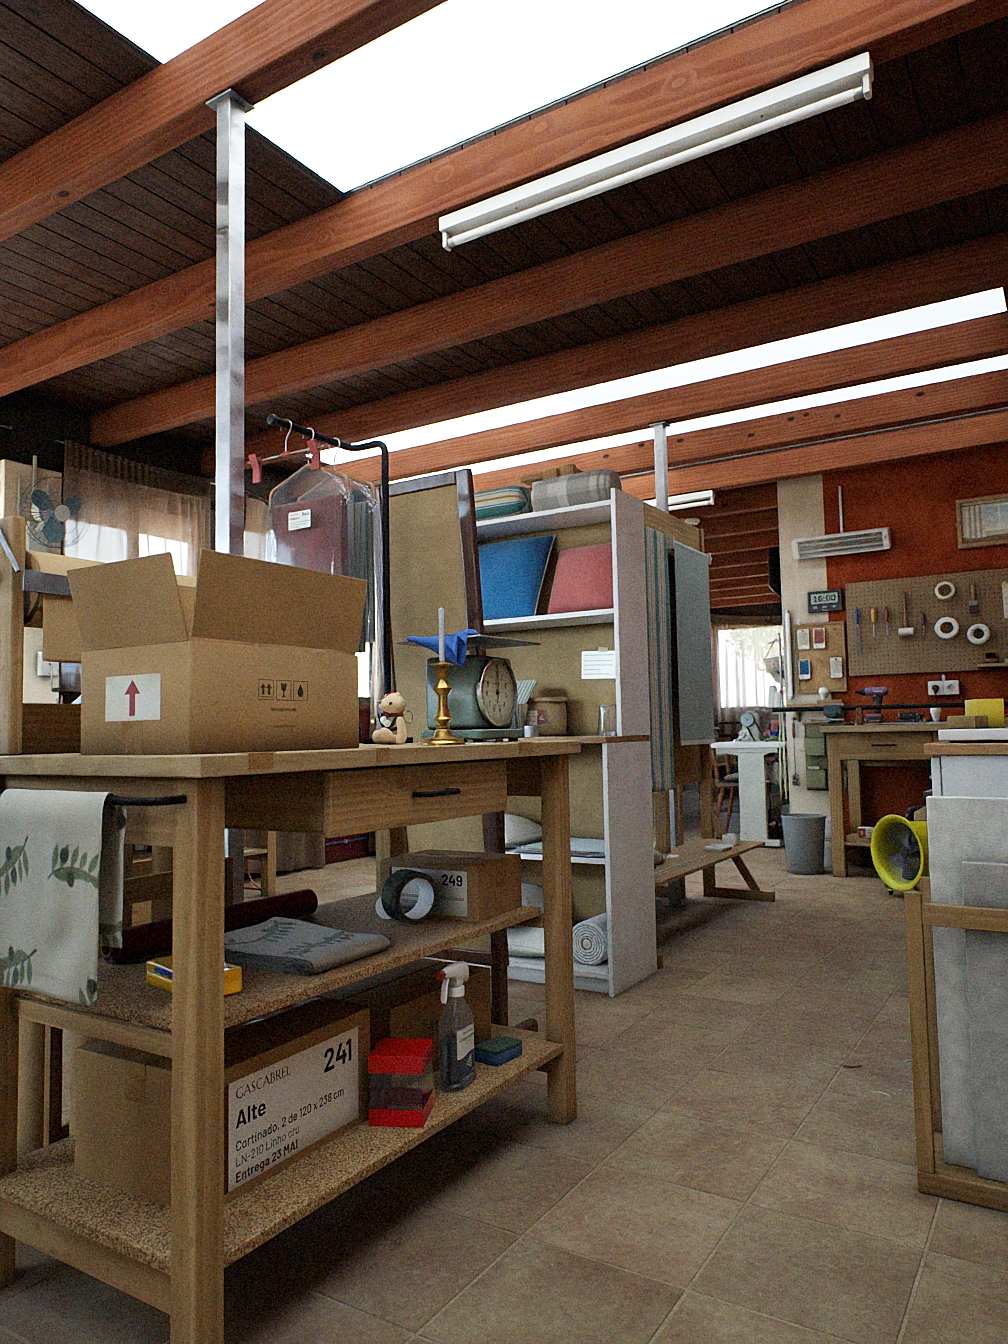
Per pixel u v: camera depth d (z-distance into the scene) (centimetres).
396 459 561.6
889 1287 144.1
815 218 287.8
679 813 478.3
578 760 354.5
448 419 460.0
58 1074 164.9
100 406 479.7
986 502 555.2
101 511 489.0
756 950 362.6
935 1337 132.2
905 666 574.2
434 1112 170.8
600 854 309.9
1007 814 173.2
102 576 137.9
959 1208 167.2
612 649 349.0
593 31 232.2
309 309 374.8
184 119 233.2
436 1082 185.4
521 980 325.4
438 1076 188.6
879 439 548.8
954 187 269.1
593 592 336.1
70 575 141.9
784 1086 225.3
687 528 477.5
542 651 365.4
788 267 347.8
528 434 511.5
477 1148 194.9
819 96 222.2
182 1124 122.9
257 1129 144.7
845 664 593.9
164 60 239.3
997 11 202.9
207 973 124.5
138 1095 142.6
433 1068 190.5
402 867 205.9
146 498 510.1
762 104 226.2
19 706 151.8
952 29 207.9
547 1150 193.5
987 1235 158.2
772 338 371.1
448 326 363.1
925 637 568.8
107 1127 145.9
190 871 124.5
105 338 364.0
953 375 466.7
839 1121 204.8
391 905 192.9
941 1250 154.0
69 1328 137.9
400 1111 164.9
